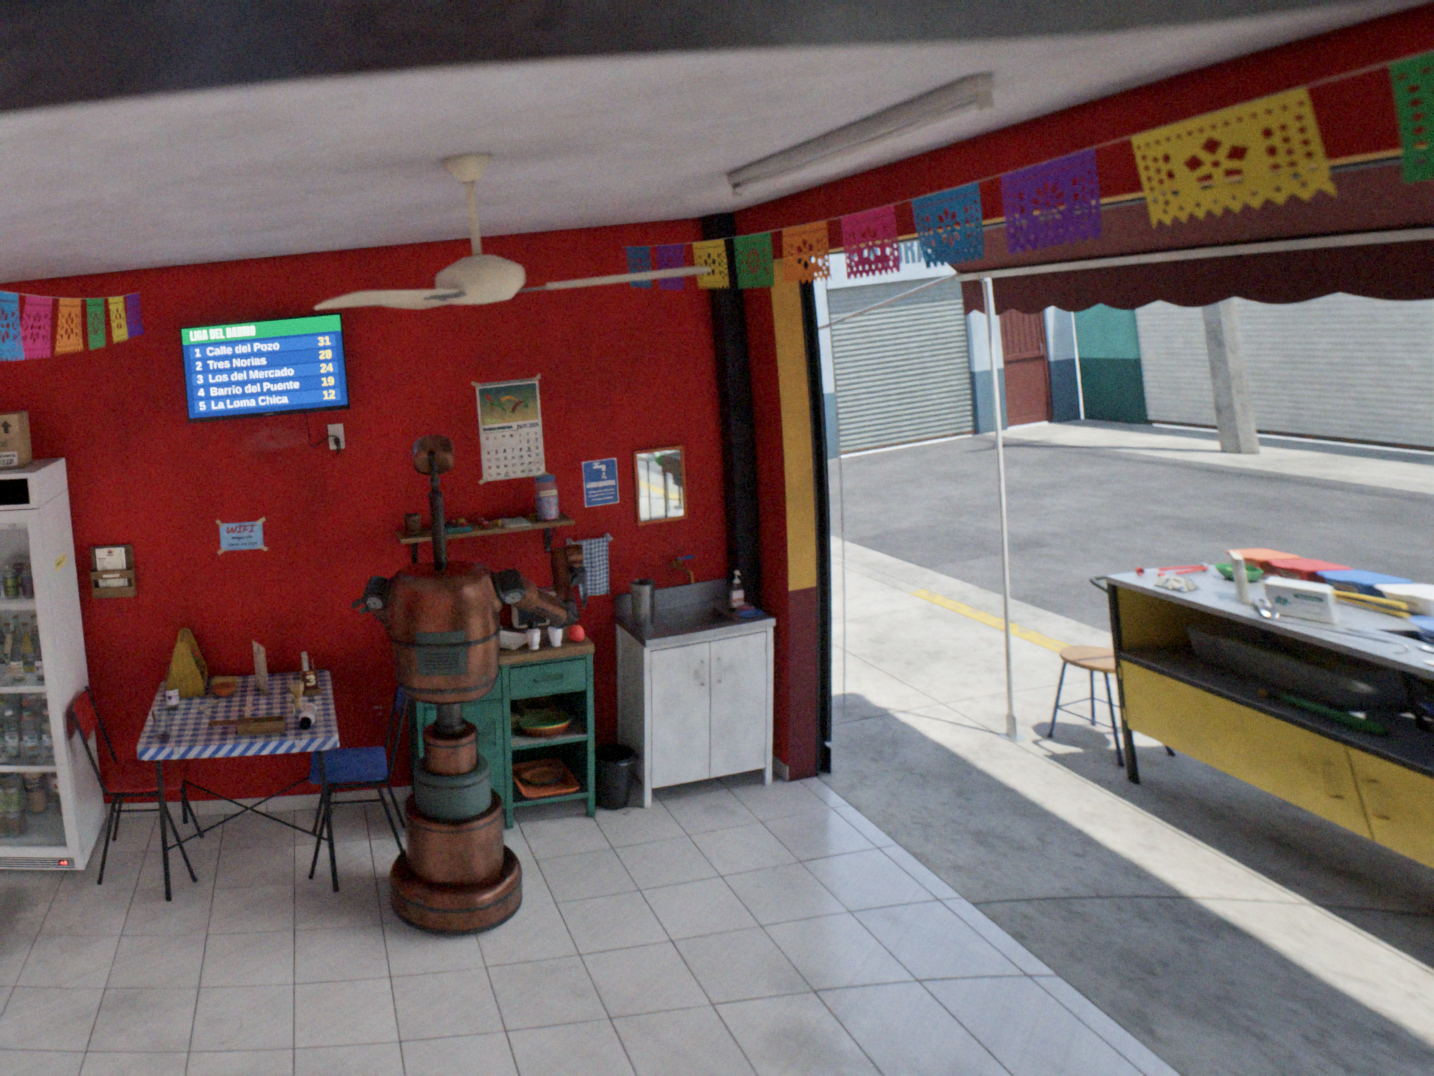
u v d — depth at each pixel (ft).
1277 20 4.584
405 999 8.965
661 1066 7.404
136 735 14.225
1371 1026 7.409
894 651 16.023
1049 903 8.702
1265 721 9.101
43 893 11.878
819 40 1.949
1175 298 9.283
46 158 6.140
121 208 8.511
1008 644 12.083
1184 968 7.865
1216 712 9.536
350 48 1.873
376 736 13.958
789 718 12.227
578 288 14.076
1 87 1.918
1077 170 5.408
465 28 1.789
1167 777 10.616
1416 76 3.832
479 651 10.368
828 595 12.294
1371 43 4.792
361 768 12.291
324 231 11.735
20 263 12.209
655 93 5.615
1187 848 9.360
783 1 1.675
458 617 10.377
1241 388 26.612
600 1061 7.587
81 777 12.947
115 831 13.377
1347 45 4.879
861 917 8.913
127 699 14.264
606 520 13.870
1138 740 11.478
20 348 8.784
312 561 14.170
